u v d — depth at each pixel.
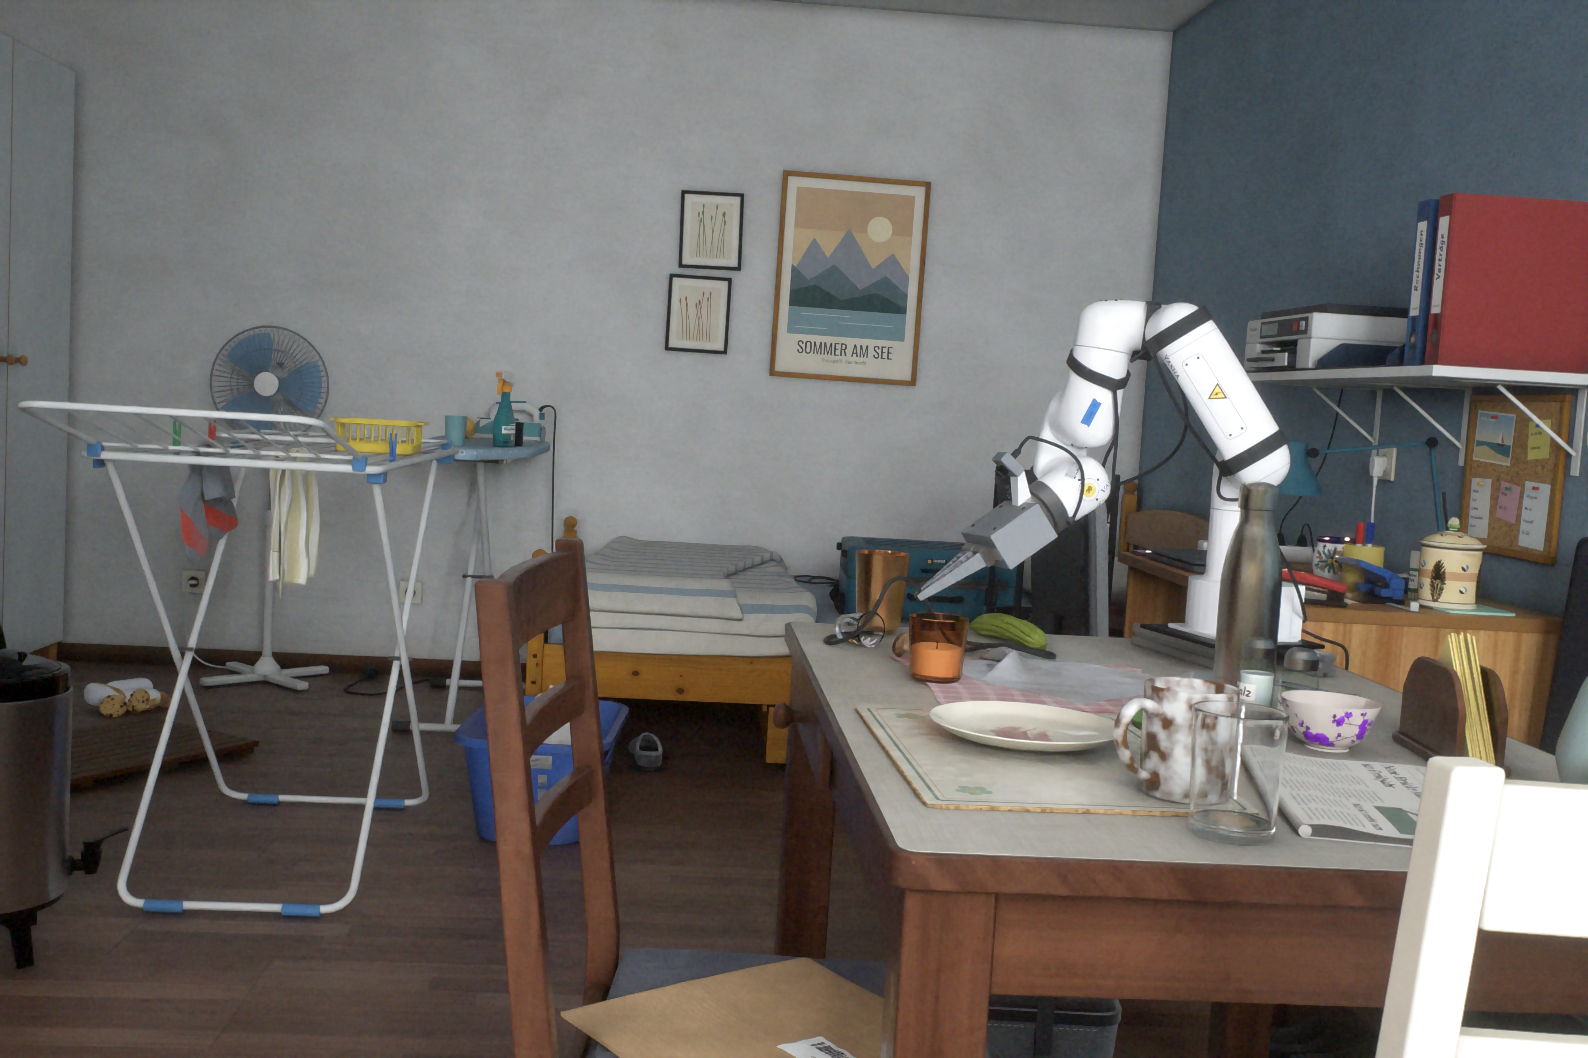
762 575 4.906
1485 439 3.265
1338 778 1.413
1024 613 4.244
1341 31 4.131
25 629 5.138
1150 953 1.161
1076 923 1.155
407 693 3.465
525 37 5.437
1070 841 1.176
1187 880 1.135
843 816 1.598
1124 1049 2.625
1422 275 2.952
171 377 5.445
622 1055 1.385
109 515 5.468
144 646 5.509
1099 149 5.611
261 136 5.401
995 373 5.650
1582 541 2.756
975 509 5.685
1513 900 0.770
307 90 5.400
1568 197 3.024
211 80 5.375
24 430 5.046
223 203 5.411
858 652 2.021
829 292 5.576
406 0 5.399
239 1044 2.443
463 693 5.301
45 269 5.144
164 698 4.788
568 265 5.511
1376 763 1.490
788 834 2.216
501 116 5.453
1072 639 2.258
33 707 2.673
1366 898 1.146
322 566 5.535
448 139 5.447
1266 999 1.170
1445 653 1.570
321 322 5.466
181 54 5.361
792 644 2.107
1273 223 4.532
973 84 5.560
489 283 5.496
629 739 4.746
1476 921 0.772
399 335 5.489
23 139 4.927
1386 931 1.172
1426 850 0.773
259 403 5.132
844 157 5.549
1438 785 0.765
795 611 4.353
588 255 5.513
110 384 5.433
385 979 2.739
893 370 5.615
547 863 3.459
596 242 5.511
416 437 3.419
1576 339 2.887
